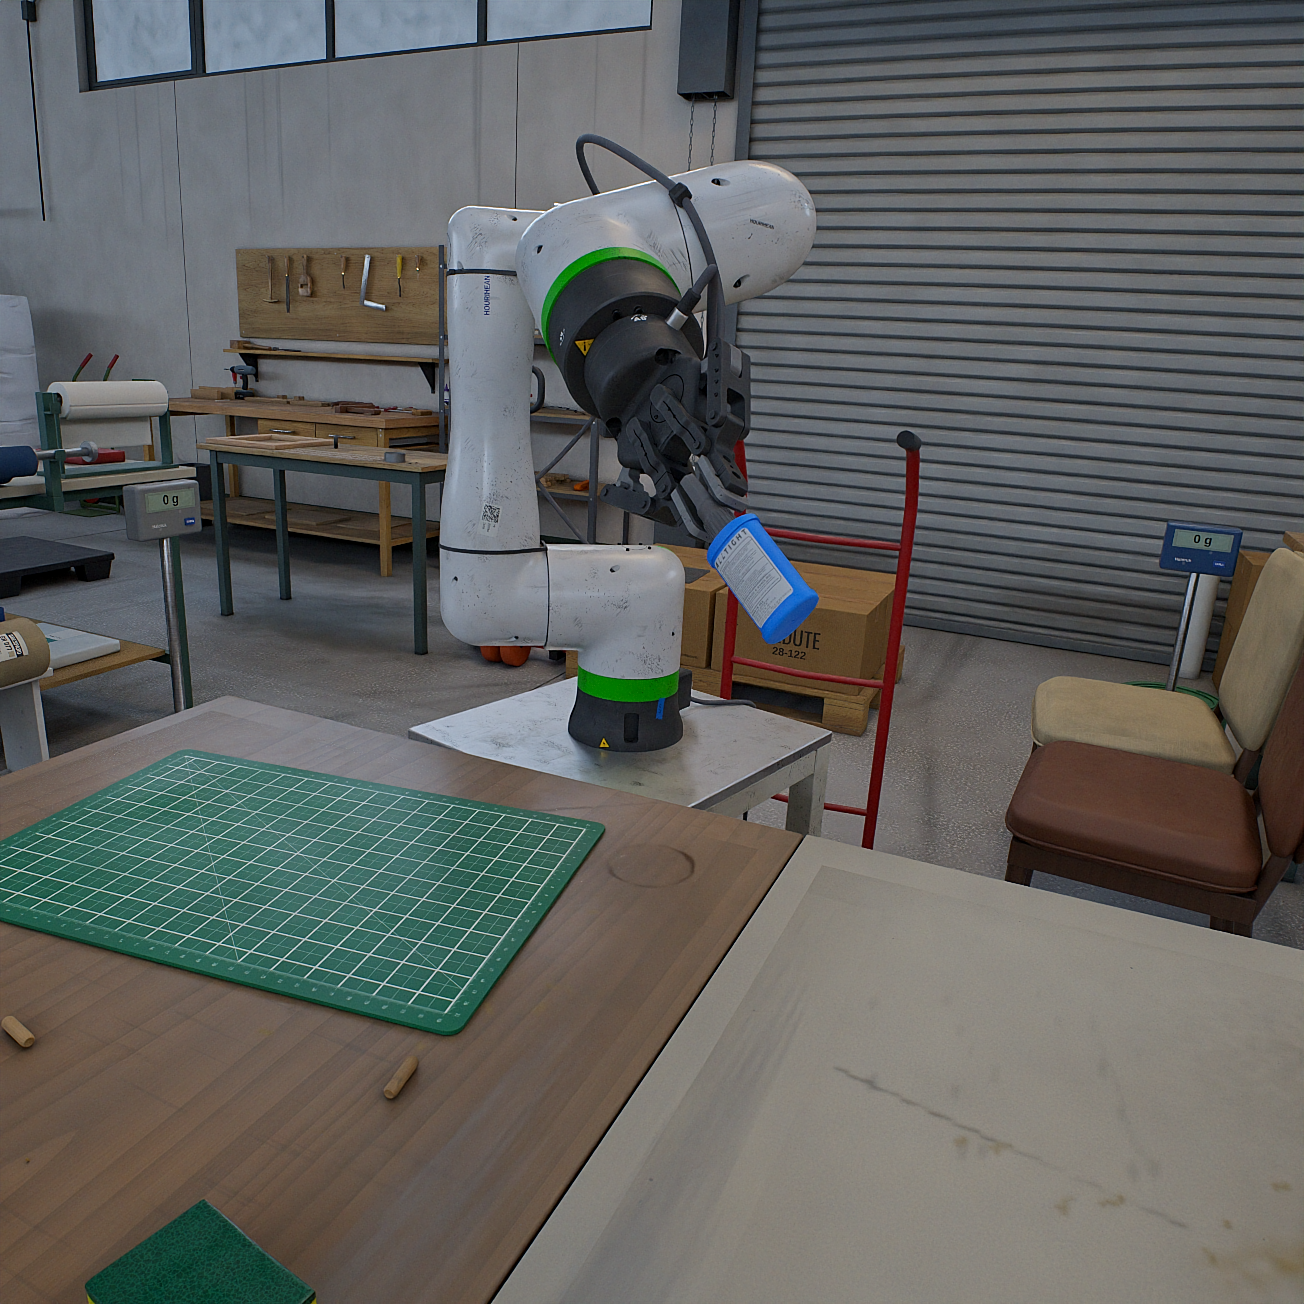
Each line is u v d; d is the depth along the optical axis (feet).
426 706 11.622
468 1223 1.507
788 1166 1.652
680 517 1.865
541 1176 1.605
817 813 4.526
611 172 16.984
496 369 3.682
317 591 16.728
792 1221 1.542
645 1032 1.973
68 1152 1.585
